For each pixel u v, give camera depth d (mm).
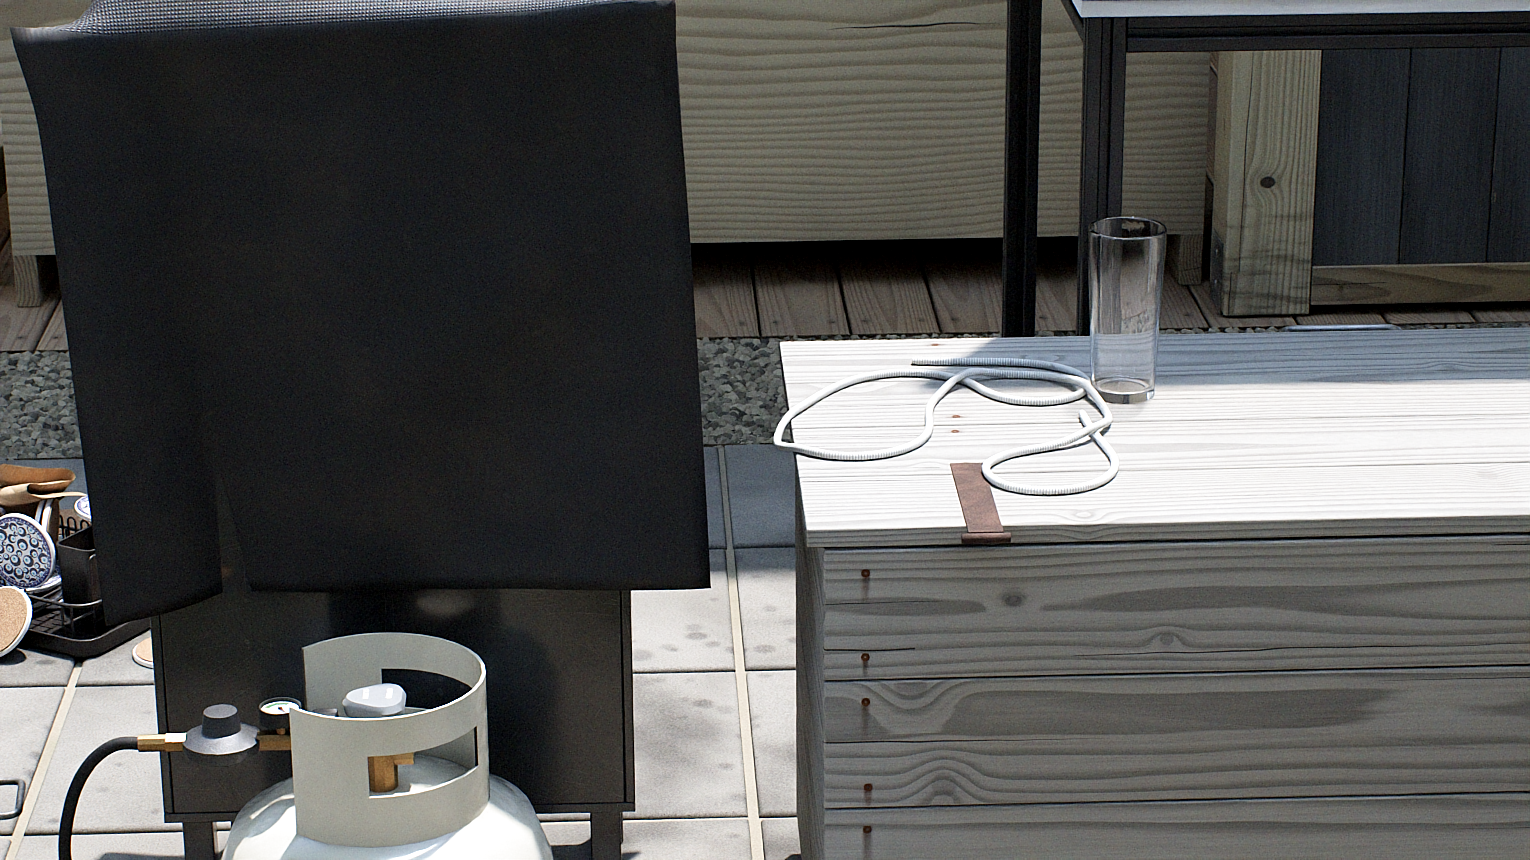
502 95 3100
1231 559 3135
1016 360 3532
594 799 3376
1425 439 3321
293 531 3254
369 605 3297
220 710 3109
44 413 5191
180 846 3809
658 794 3927
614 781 3370
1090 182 3730
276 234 3142
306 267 3151
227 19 3076
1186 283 5744
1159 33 3687
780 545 4659
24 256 5644
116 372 3163
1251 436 3332
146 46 3077
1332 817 3227
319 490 3233
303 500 3240
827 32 5575
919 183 5666
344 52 3084
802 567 3520
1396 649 3172
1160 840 3228
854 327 5543
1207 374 3510
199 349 3198
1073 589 3138
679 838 3820
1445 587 3153
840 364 3546
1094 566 3131
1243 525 3125
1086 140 3714
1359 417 3387
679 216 3123
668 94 3089
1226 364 3538
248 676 3317
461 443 3218
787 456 4978
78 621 4406
